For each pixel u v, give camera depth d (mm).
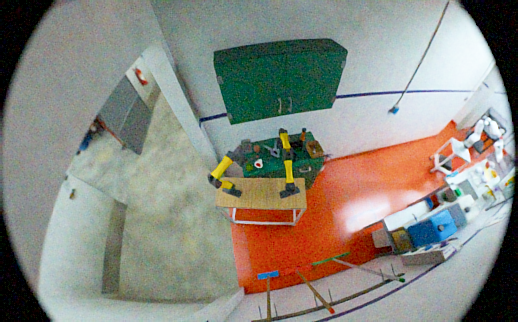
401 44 1074
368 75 1357
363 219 2134
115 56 437
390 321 405
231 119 1262
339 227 2124
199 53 1011
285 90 1120
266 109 1239
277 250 2055
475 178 1333
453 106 1929
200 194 2602
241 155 1428
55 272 993
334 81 1101
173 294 1794
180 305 1406
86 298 1230
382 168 2538
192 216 2407
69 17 224
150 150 3251
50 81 212
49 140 217
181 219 2391
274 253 2038
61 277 1039
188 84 1191
